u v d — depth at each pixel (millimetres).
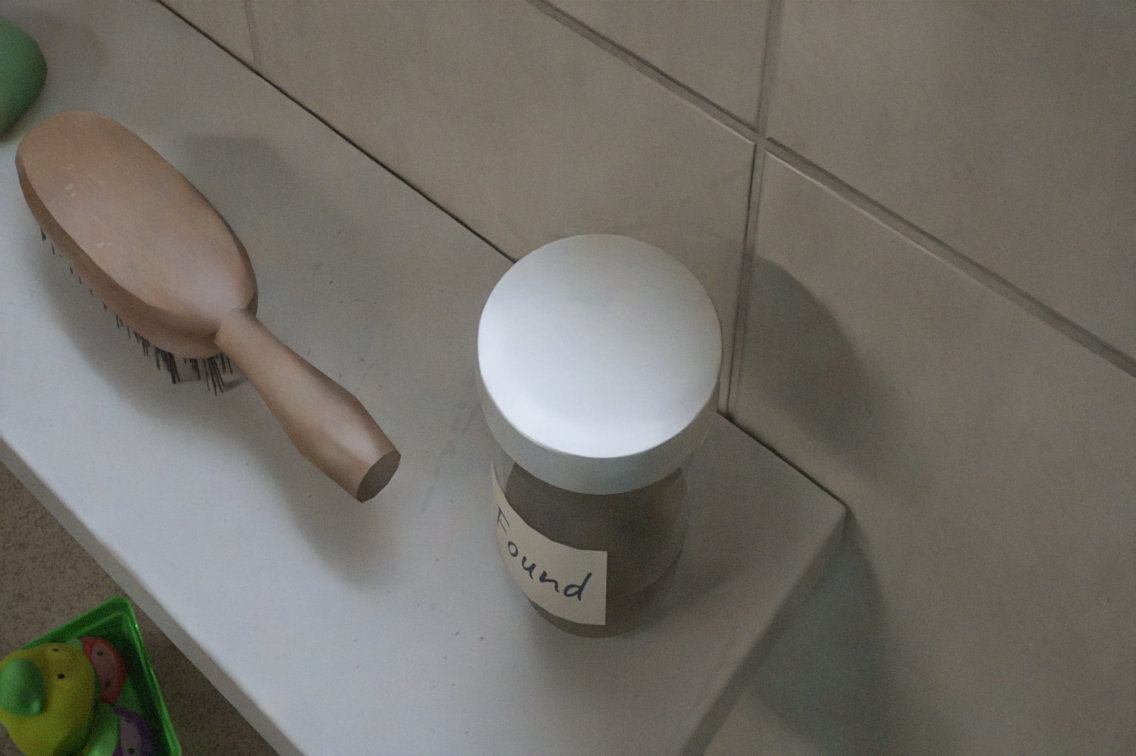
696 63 399
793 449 457
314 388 437
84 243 475
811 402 439
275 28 554
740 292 436
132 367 486
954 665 455
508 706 409
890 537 445
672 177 431
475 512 449
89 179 493
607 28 417
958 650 450
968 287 370
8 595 916
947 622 446
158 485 457
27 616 907
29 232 526
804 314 420
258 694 412
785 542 440
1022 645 426
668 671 415
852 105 366
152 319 459
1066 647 413
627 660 417
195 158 548
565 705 409
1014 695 441
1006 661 436
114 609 856
